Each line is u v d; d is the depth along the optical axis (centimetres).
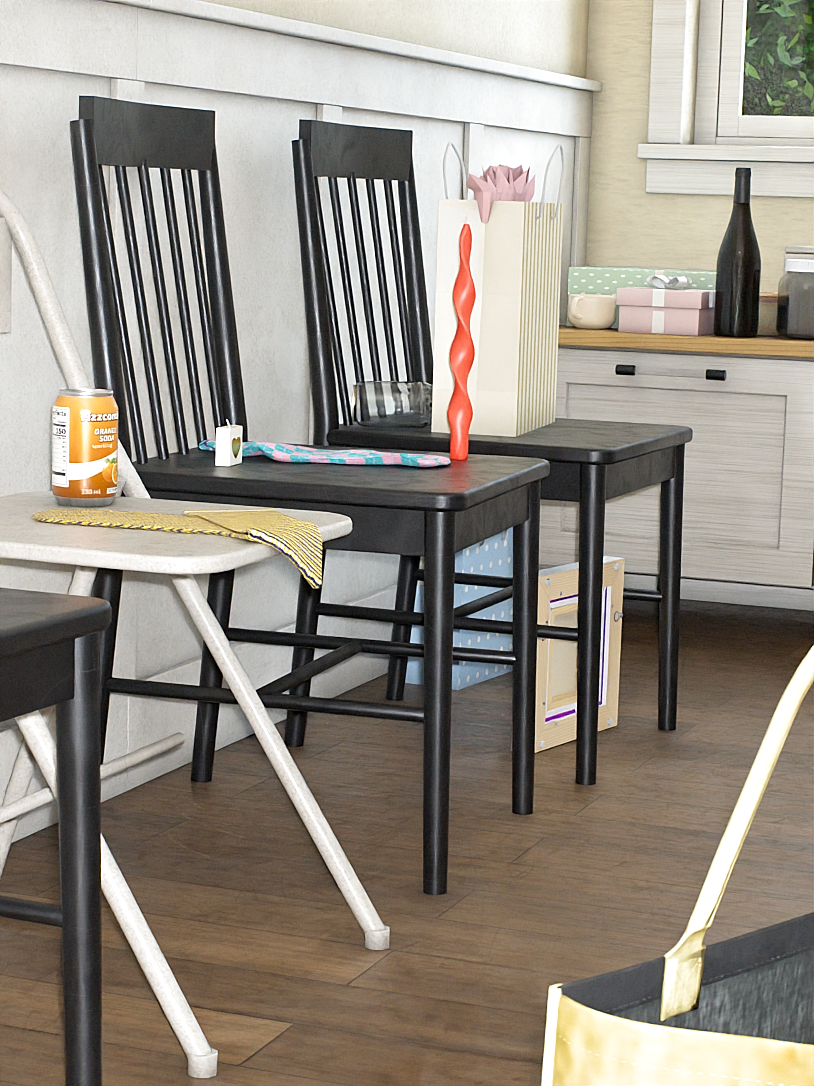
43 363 284.8
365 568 385.8
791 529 425.2
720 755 342.3
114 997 230.8
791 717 136.3
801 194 461.5
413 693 379.3
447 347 330.7
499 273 328.0
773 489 426.2
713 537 431.3
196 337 322.3
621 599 356.7
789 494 424.5
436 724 265.9
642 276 443.6
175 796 309.3
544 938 253.8
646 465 338.1
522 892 270.6
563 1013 131.0
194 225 302.8
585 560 318.3
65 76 284.1
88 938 187.8
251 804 306.4
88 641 184.4
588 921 260.3
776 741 136.3
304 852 284.5
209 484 270.7
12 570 281.9
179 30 307.9
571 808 309.4
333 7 357.0
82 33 284.7
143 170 289.6
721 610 468.0
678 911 265.1
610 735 353.3
